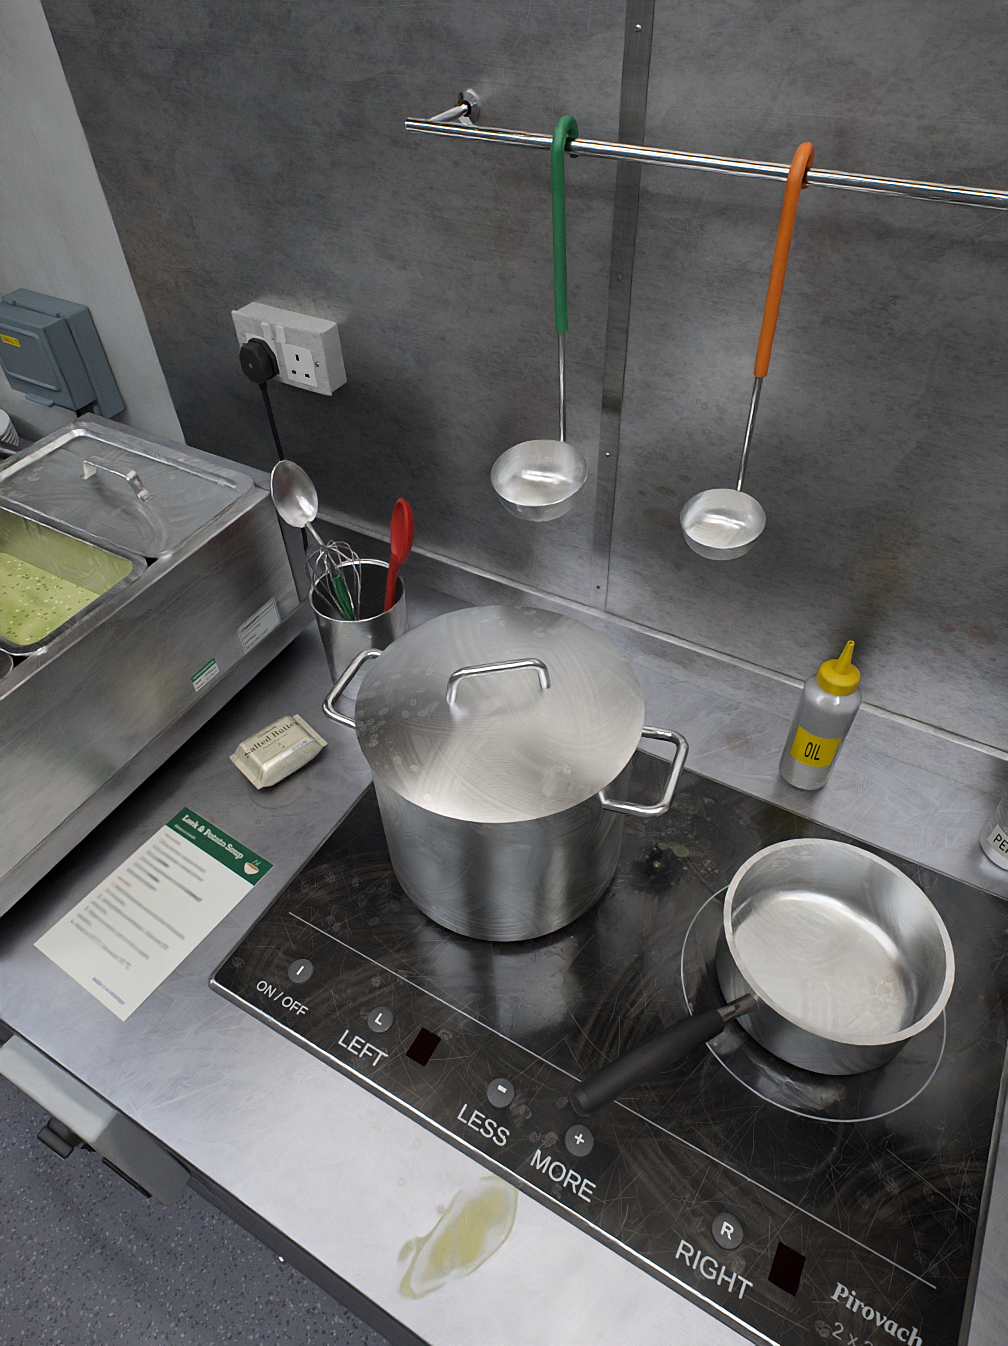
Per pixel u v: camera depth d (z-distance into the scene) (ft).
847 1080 2.582
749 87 2.282
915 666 3.169
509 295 3.044
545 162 2.681
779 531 3.097
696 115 2.387
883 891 2.777
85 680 2.928
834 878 2.885
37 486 3.501
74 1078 2.729
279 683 3.833
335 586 3.357
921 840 3.171
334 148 3.028
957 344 2.419
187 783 3.458
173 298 3.945
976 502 2.672
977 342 2.390
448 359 3.363
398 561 3.447
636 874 3.089
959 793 3.311
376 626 3.432
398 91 2.778
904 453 2.689
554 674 2.670
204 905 3.069
